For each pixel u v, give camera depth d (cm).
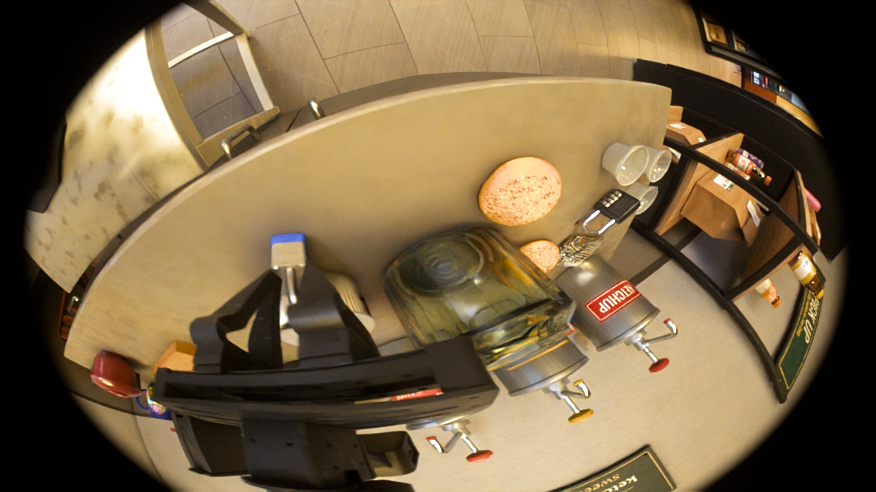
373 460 7.0
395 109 11.9
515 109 14.3
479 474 28.6
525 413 39.2
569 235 32.5
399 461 8.1
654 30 48.8
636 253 60.8
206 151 16.9
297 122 28.8
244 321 9.4
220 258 14.7
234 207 12.5
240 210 12.9
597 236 37.3
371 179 15.4
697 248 55.2
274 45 41.3
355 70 64.4
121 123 6.4
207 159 17.0
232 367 7.0
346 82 67.7
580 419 26.0
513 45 68.8
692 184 41.6
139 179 12.1
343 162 13.6
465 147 15.8
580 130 17.7
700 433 16.9
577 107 15.4
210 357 6.6
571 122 16.6
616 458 22.9
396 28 51.7
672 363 36.4
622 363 41.4
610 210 26.5
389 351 37.5
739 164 37.7
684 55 68.4
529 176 16.6
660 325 44.5
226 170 10.5
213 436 19.1
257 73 42.8
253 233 14.6
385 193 16.7
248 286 11.5
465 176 18.0
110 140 6.6
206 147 16.9
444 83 29.0
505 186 17.1
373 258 21.5
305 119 28.7
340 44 51.8
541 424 36.2
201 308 17.2
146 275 11.7
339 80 65.9
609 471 19.8
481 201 19.1
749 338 27.5
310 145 11.8
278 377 6.3
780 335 20.8
